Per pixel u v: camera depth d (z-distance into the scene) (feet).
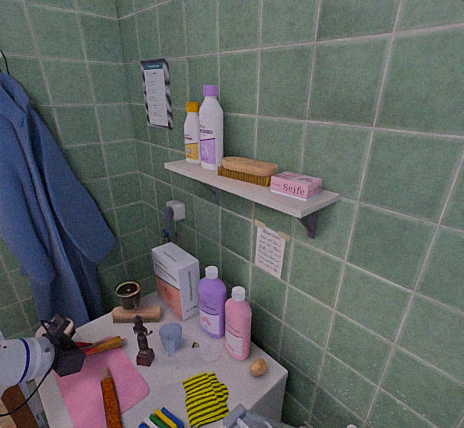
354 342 2.368
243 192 2.095
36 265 3.409
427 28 1.447
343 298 2.320
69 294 3.962
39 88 3.289
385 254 1.952
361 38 1.675
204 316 3.037
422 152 1.614
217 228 3.345
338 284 2.320
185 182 3.562
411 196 1.724
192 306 3.345
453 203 1.578
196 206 3.539
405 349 2.050
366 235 2.015
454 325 1.760
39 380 2.608
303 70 1.992
